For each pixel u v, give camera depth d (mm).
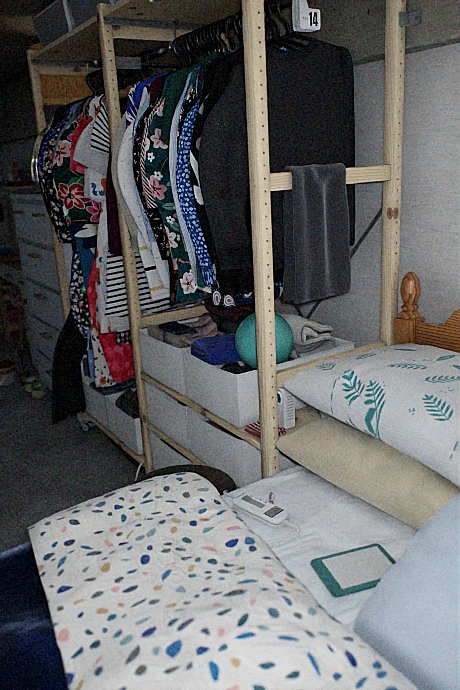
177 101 1753
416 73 1697
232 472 1892
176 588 1012
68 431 3247
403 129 1773
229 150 1604
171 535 1174
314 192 1543
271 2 1624
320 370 1512
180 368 2058
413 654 872
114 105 2071
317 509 1406
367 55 1742
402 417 1264
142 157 1844
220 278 1724
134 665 841
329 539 1294
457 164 1647
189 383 2020
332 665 833
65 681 892
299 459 1529
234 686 788
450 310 1764
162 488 1342
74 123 2382
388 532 1306
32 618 1017
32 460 2944
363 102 1879
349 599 1117
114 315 2430
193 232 1713
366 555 1222
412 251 1837
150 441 2426
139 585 1026
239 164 1623
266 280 1527
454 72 1598
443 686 832
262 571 1037
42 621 1005
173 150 1715
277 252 1766
